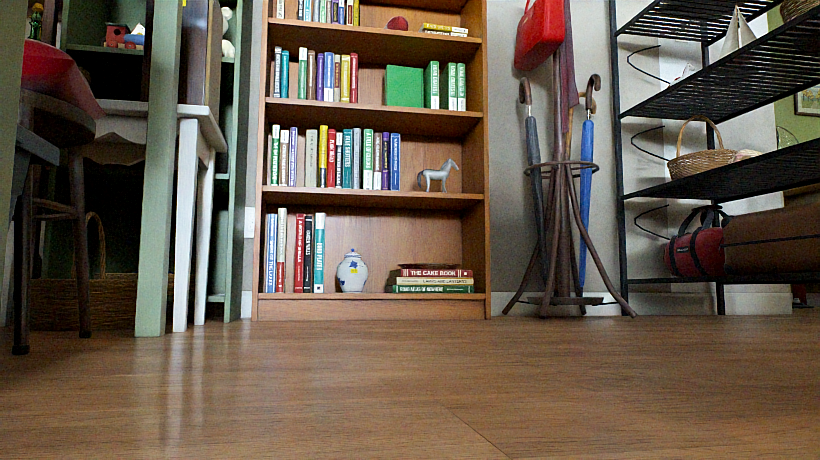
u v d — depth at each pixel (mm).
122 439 352
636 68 2388
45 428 379
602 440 354
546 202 2289
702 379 603
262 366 695
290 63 2117
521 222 2257
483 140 1951
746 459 314
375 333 1249
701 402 477
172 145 1212
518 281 2225
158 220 1168
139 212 1957
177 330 1278
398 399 486
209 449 330
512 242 2239
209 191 1581
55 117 923
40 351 857
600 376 622
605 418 415
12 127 539
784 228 1578
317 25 1880
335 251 2069
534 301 1984
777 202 2520
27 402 467
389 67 2075
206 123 1376
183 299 1287
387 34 1930
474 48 2039
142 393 510
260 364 714
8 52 528
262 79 1815
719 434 370
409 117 1968
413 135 2183
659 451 330
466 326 1513
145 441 347
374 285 2084
